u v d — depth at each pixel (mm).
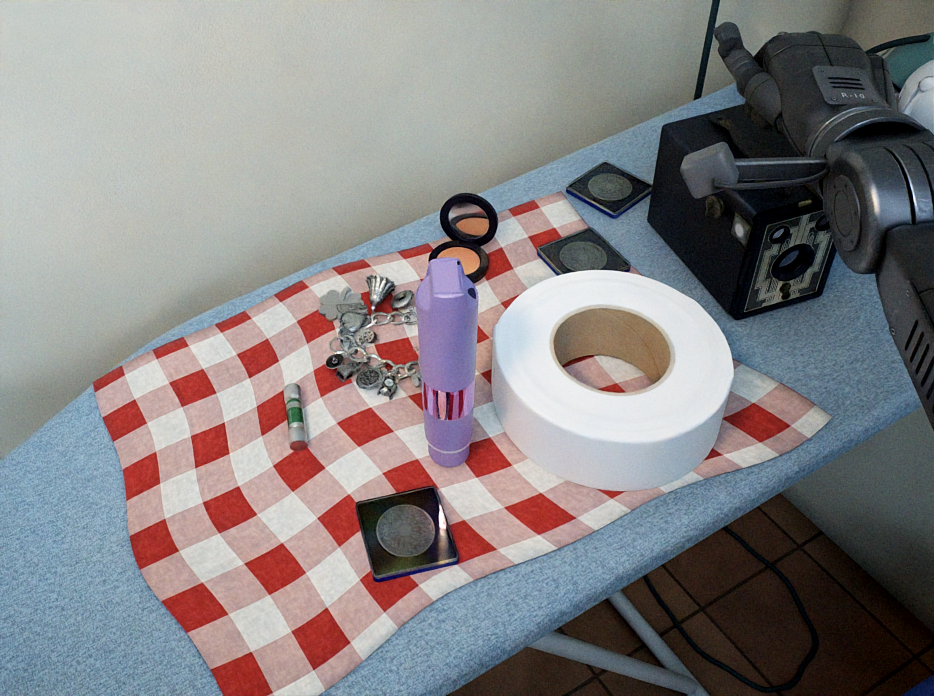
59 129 735
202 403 727
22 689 575
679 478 634
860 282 753
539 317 685
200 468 682
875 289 746
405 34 842
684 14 1001
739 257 705
